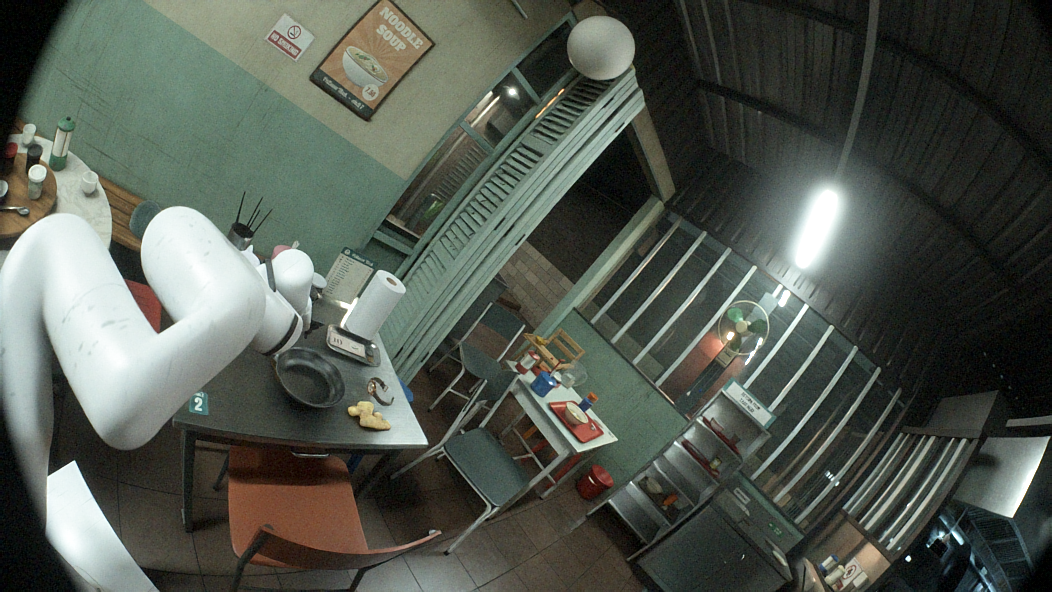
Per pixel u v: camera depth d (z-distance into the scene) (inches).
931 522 25.88
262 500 21.91
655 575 73.30
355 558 16.33
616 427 115.43
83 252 2.38
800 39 54.09
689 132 119.15
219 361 6.50
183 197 34.75
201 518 20.80
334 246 63.02
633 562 82.91
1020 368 29.45
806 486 101.83
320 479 30.39
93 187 10.44
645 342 211.52
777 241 108.74
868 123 55.88
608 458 112.69
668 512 86.60
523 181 70.15
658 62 88.16
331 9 35.46
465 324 129.06
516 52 61.46
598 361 127.42
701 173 133.11
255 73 33.72
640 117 96.10
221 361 6.64
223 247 7.32
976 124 24.20
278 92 38.59
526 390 72.54
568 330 138.04
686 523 76.58
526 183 69.95
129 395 2.88
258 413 20.65
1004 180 22.33
